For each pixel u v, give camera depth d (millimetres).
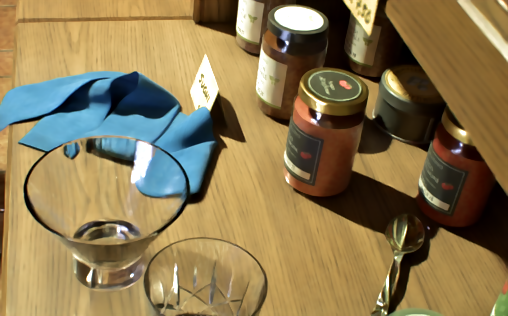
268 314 623
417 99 801
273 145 797
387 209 738
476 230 728
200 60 909
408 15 387
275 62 789
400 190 762
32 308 601
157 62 896
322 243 693
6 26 2646
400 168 790
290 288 647
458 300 655
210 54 921
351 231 709
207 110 777
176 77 875
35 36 913
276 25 772
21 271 629
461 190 693
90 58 888
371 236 707
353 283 659
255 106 847
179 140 767
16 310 597
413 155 809
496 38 310
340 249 689
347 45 914
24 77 845
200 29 965
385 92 815
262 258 671
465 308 649
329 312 631
